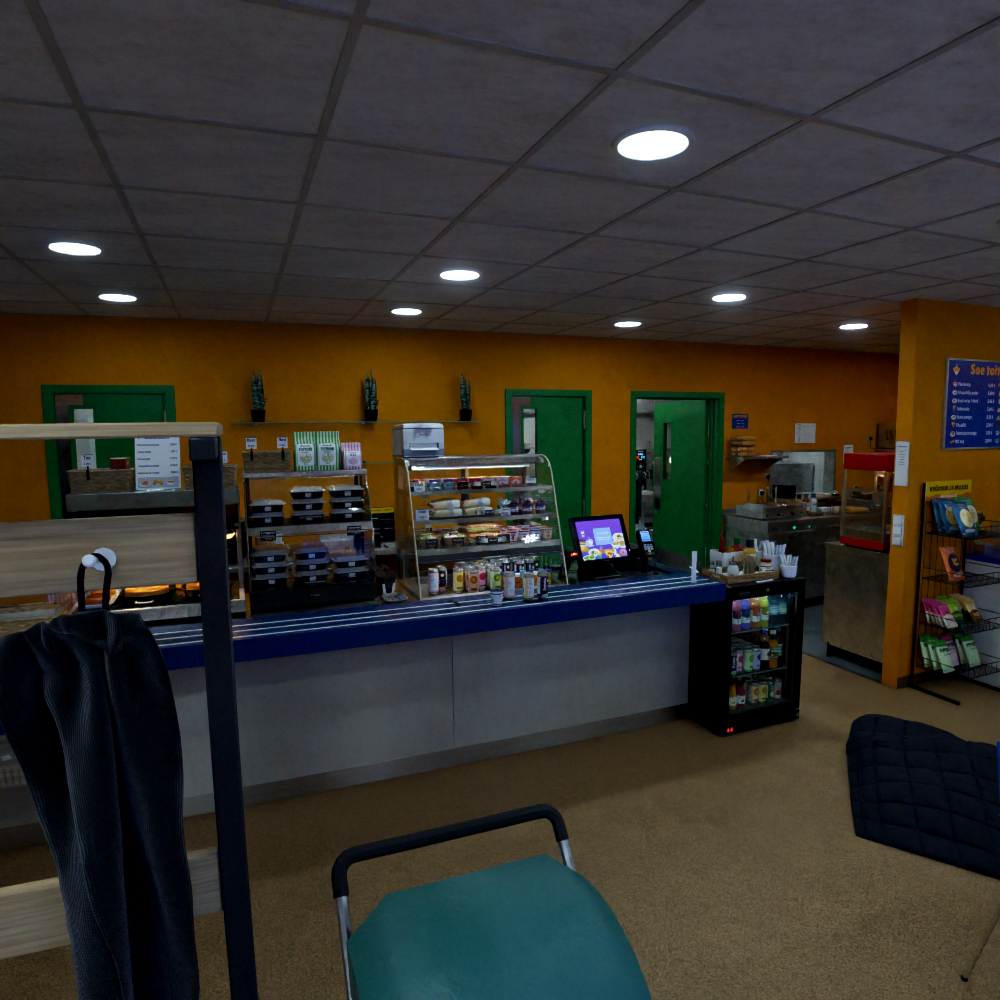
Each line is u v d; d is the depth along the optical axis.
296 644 2.925
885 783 3.149
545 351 6.011
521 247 3.075
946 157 2.002
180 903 0.914
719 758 3.649
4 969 2.181
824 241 2.972
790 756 3.654
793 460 9.487
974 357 4.543
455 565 3.950
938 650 4.439
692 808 3.169
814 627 6.002
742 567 4.193
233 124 1.773
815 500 6.961
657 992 2.113
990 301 4.376
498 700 3.666
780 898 2.537
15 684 0.789
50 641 0.803
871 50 1.430
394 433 3.957
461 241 2.966
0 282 3.553
